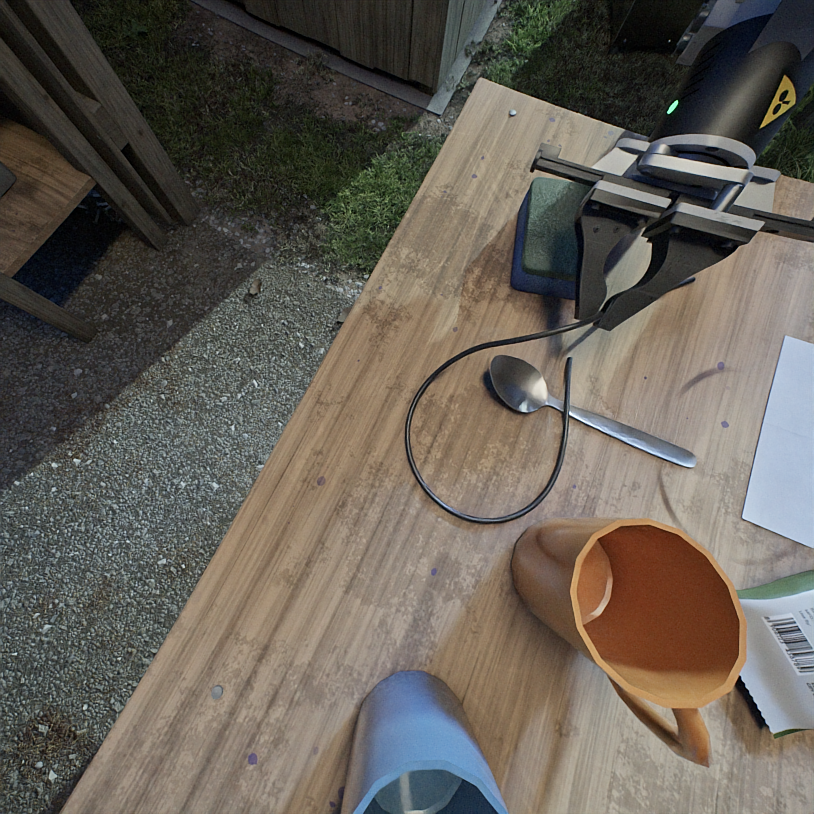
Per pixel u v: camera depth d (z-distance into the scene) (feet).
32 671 3.189
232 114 4.787
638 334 1.007
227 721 0.753
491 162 1.145
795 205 1.123
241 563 0.828
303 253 4.315
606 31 5.333
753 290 1.050
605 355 0.988
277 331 4.049
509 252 1.063
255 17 5.209
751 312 1.032
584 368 0.976
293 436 0.906
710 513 0.888
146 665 3.207
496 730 0.762
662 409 0.953
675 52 0.699
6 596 3.323
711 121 0.631
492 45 5.193
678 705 0.533
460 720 0.642
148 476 3.609
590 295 0.799
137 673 3.192
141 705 0.757
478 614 0.815
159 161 3.724
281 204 4.481
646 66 5.108
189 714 0.755
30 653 3.220
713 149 0.645
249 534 0.844
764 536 0.879
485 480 0.892
